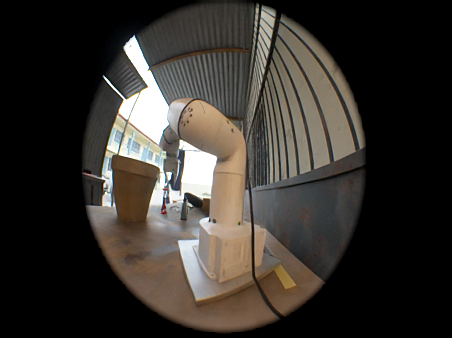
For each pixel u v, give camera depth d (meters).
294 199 0.489
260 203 1.171
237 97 1.720
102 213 0.202
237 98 1.740
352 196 0.138
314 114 0.387
